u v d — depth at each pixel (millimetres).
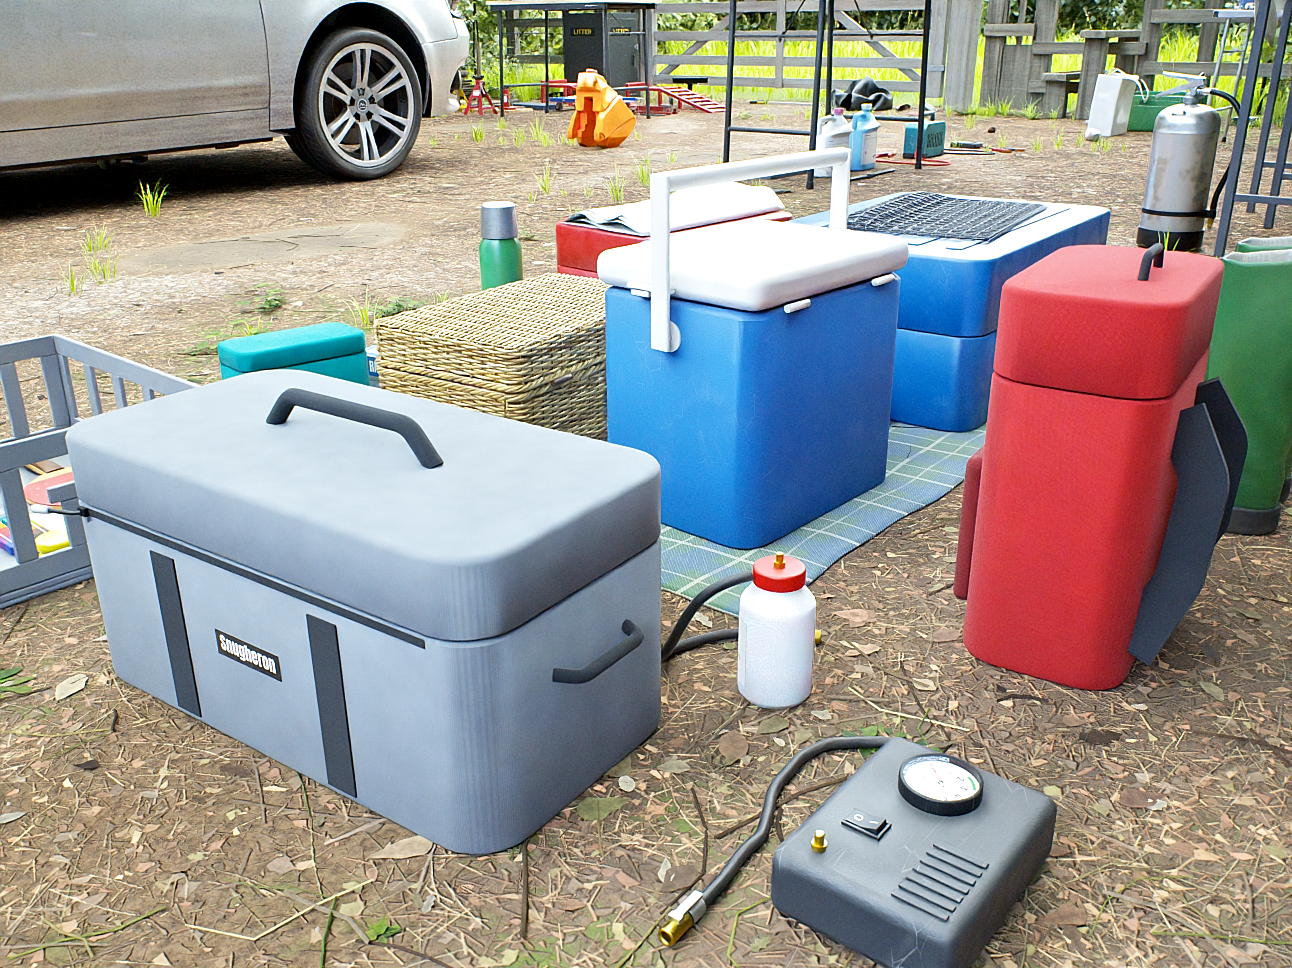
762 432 1404
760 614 1090
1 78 3796
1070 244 2079
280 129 4801
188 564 1026
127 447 1051
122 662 1162
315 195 4629
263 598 971
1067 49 8450
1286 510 1576
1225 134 6537
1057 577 1127
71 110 4011
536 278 2048
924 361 1866
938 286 1812
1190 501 1101
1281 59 3886
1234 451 1201
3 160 3914
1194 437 1094
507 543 851
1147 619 1135
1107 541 1090
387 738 930
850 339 1500
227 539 975
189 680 1088
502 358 1617
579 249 2529
